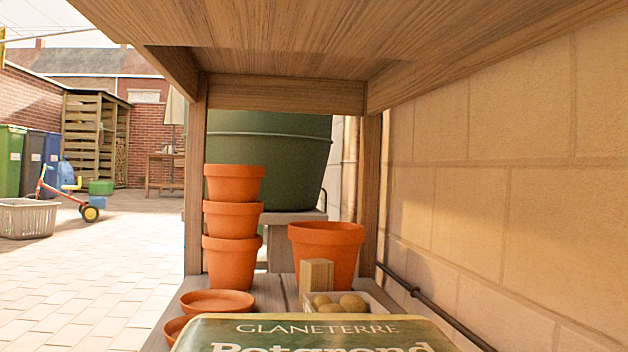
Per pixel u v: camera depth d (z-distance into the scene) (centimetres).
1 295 167.6
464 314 79.3
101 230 361.4
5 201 325.9
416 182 108.1
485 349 67.1
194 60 108.3
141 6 39.3
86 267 230.5
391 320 58.7
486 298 71.8
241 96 124.0
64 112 759.7
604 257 45.6
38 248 268.1
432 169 98.3
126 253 274.8
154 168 981.9
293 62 108.4
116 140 890.6
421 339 51.8
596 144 47.7
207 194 156.4
